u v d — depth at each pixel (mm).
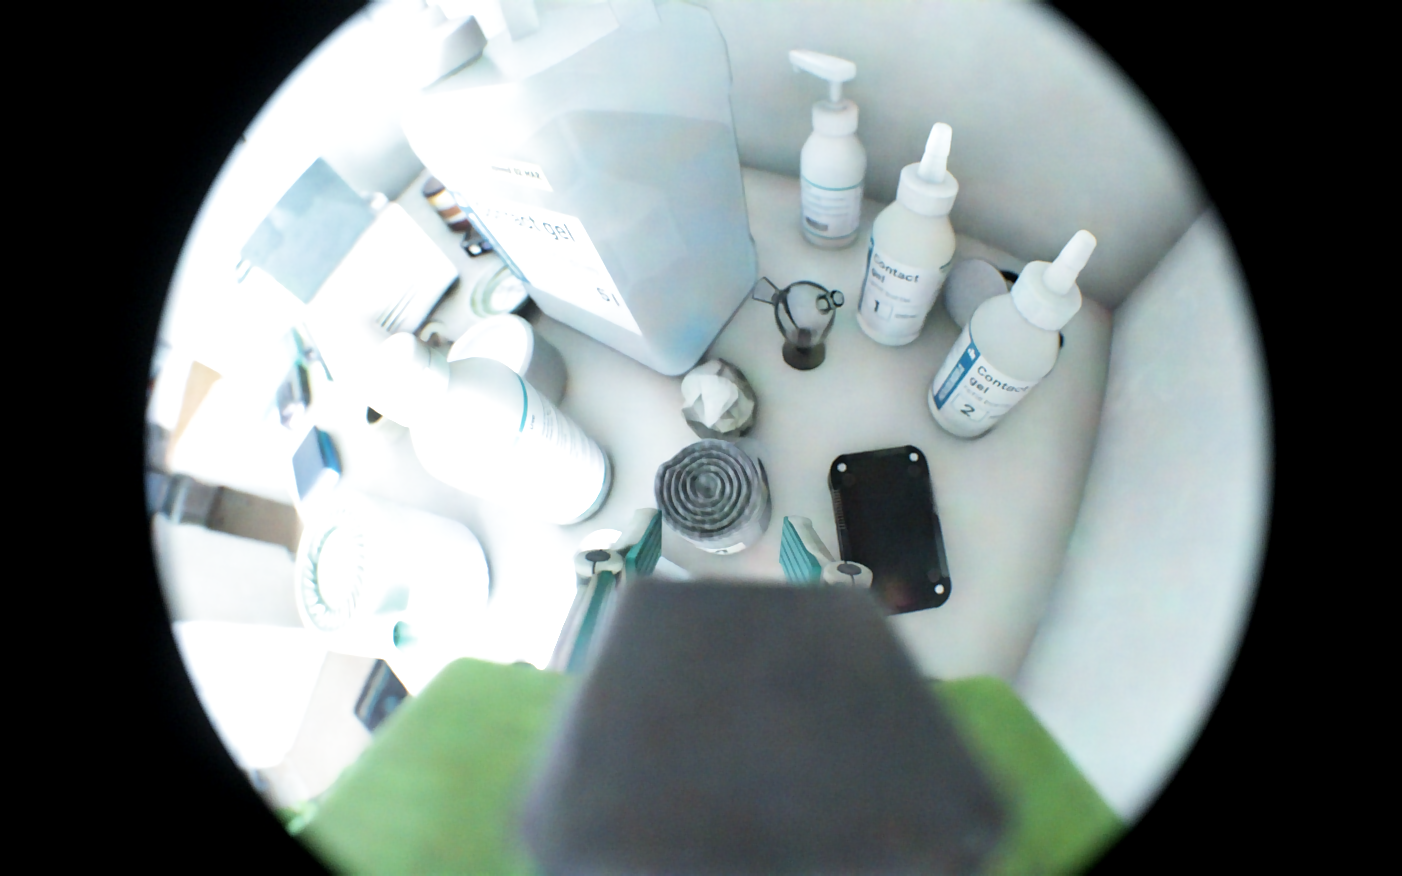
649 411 326
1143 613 134
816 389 307
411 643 201
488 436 182
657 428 320
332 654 1391
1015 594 233
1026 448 263
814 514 278
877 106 267
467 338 324
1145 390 200
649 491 304
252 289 432
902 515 241
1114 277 253
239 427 1225
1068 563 224
